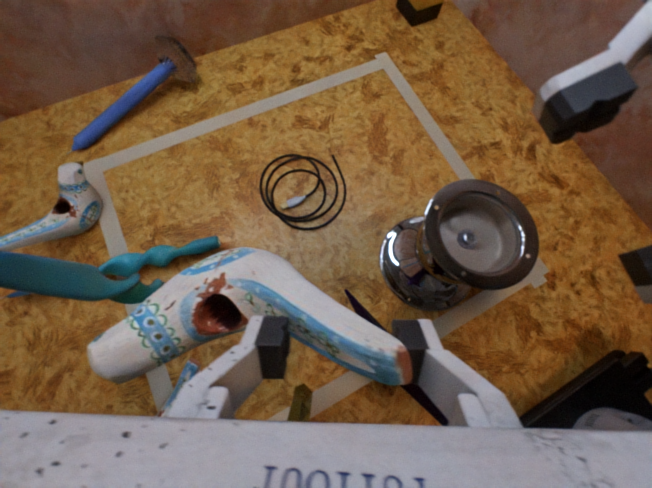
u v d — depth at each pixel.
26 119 0.471
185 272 0.154
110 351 0.124
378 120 0.507
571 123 0.082
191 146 0.472
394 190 0.467
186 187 0.450
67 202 0.397
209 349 0.382
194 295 0.140
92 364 0.125
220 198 0.447
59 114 0.477
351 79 0.532
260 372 0.100
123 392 0.361
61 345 0.373
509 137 0.512
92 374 0.365
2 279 0.166
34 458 0.055
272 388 0.372
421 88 0.534
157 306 0.137
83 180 0.391
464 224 0.324
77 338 0.377
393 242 0.432
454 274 0.275
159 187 0.447
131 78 0.506
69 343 0.374
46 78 0.445
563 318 0.419
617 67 0.075
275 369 0.100
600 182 0.494
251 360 0.094
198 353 0.379
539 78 0.523
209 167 0.462
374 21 0.581
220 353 0.381
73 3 0.385
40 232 0.360
